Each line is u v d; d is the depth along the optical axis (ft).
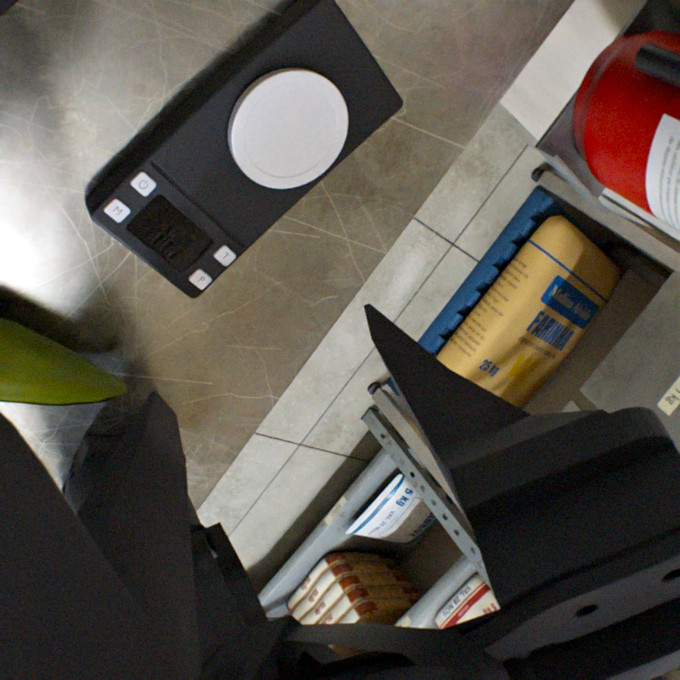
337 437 6.003
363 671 0.277
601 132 1.441
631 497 0.258
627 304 6.085
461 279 5.555
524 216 5.318
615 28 1.883
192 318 0.985
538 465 0.264
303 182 0.861
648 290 5.967
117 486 0.443
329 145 0.848
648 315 4.142
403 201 1.041
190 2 0.717
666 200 1.353
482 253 5.492
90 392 0.883
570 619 0.258
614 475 0.268
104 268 0.869
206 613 0.744
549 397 6.403
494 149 4.895
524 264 5.182
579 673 0.284
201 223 0.849
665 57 1.222
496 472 0.270
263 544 6.460
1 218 0.759
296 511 6.381
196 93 0.779
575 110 1.528
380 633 0.282
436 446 0.353
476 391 0.376
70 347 0.912
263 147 0.806
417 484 5.347
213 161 0.806
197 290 0.905
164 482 0.495
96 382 0.885
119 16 0.689
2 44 0.644
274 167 0.830
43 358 0.811
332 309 1.104
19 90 0.683
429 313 5.614
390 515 5.874
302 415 5.617
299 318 1.082
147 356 0.985
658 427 0.261
